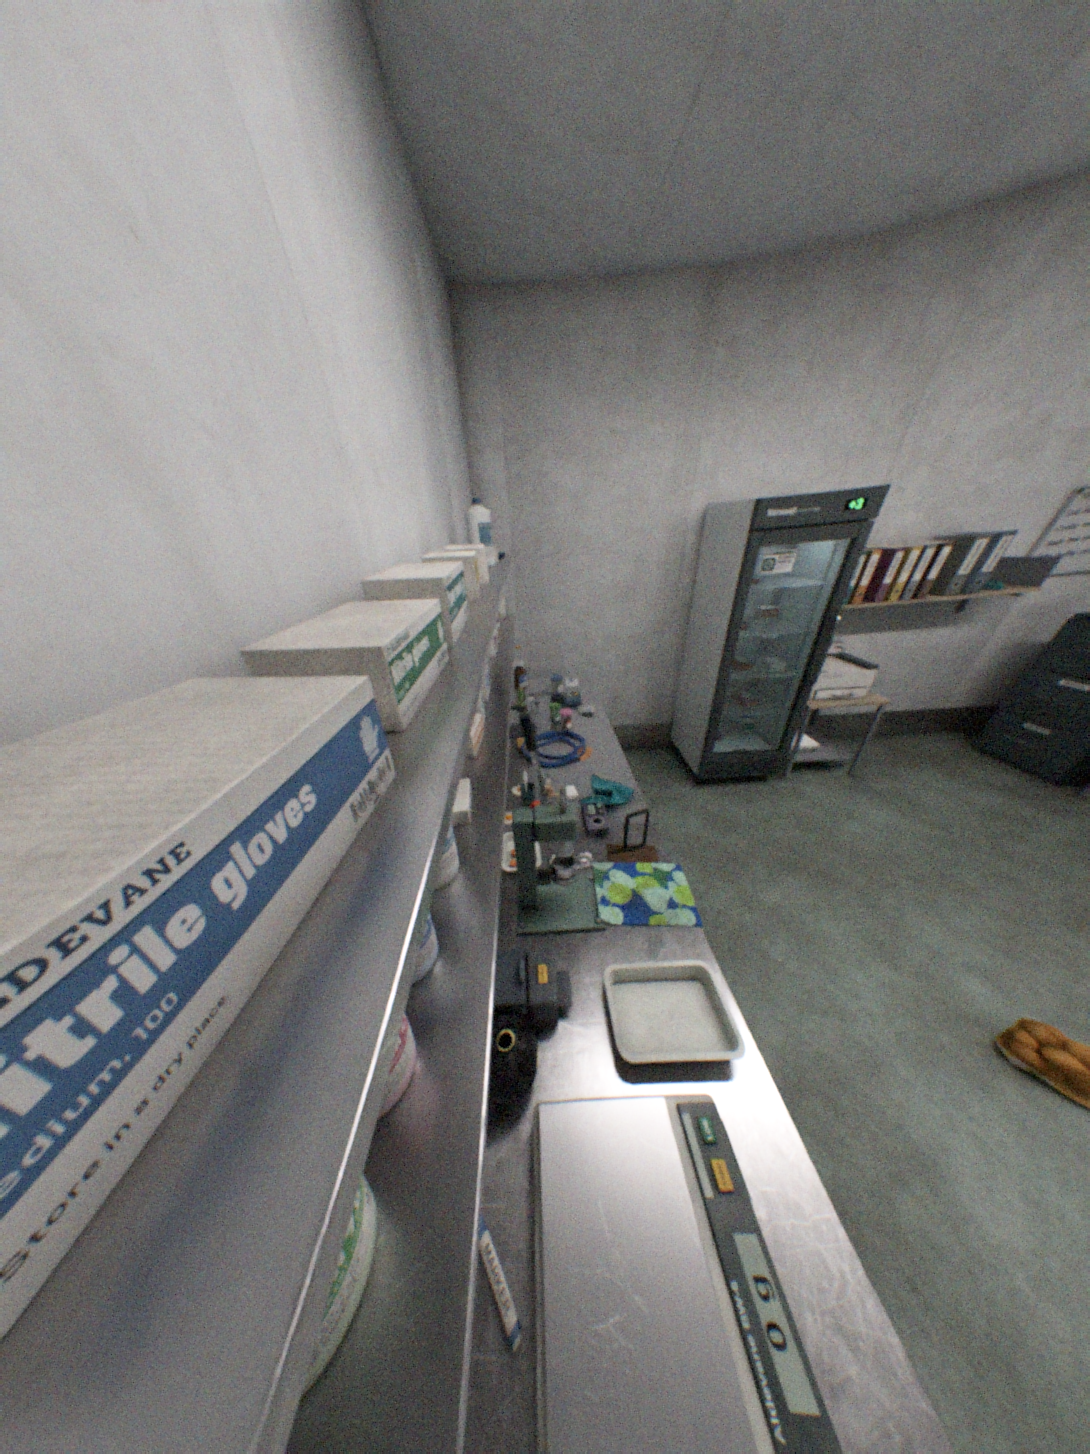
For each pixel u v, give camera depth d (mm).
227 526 409
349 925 194
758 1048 1528
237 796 159
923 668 3172
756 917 1982
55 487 279
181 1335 111
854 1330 569
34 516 267
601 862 1182
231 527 414
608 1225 573
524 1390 538
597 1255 556
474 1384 542
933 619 2980
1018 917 2004
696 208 1720
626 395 2249
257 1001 167
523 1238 609
